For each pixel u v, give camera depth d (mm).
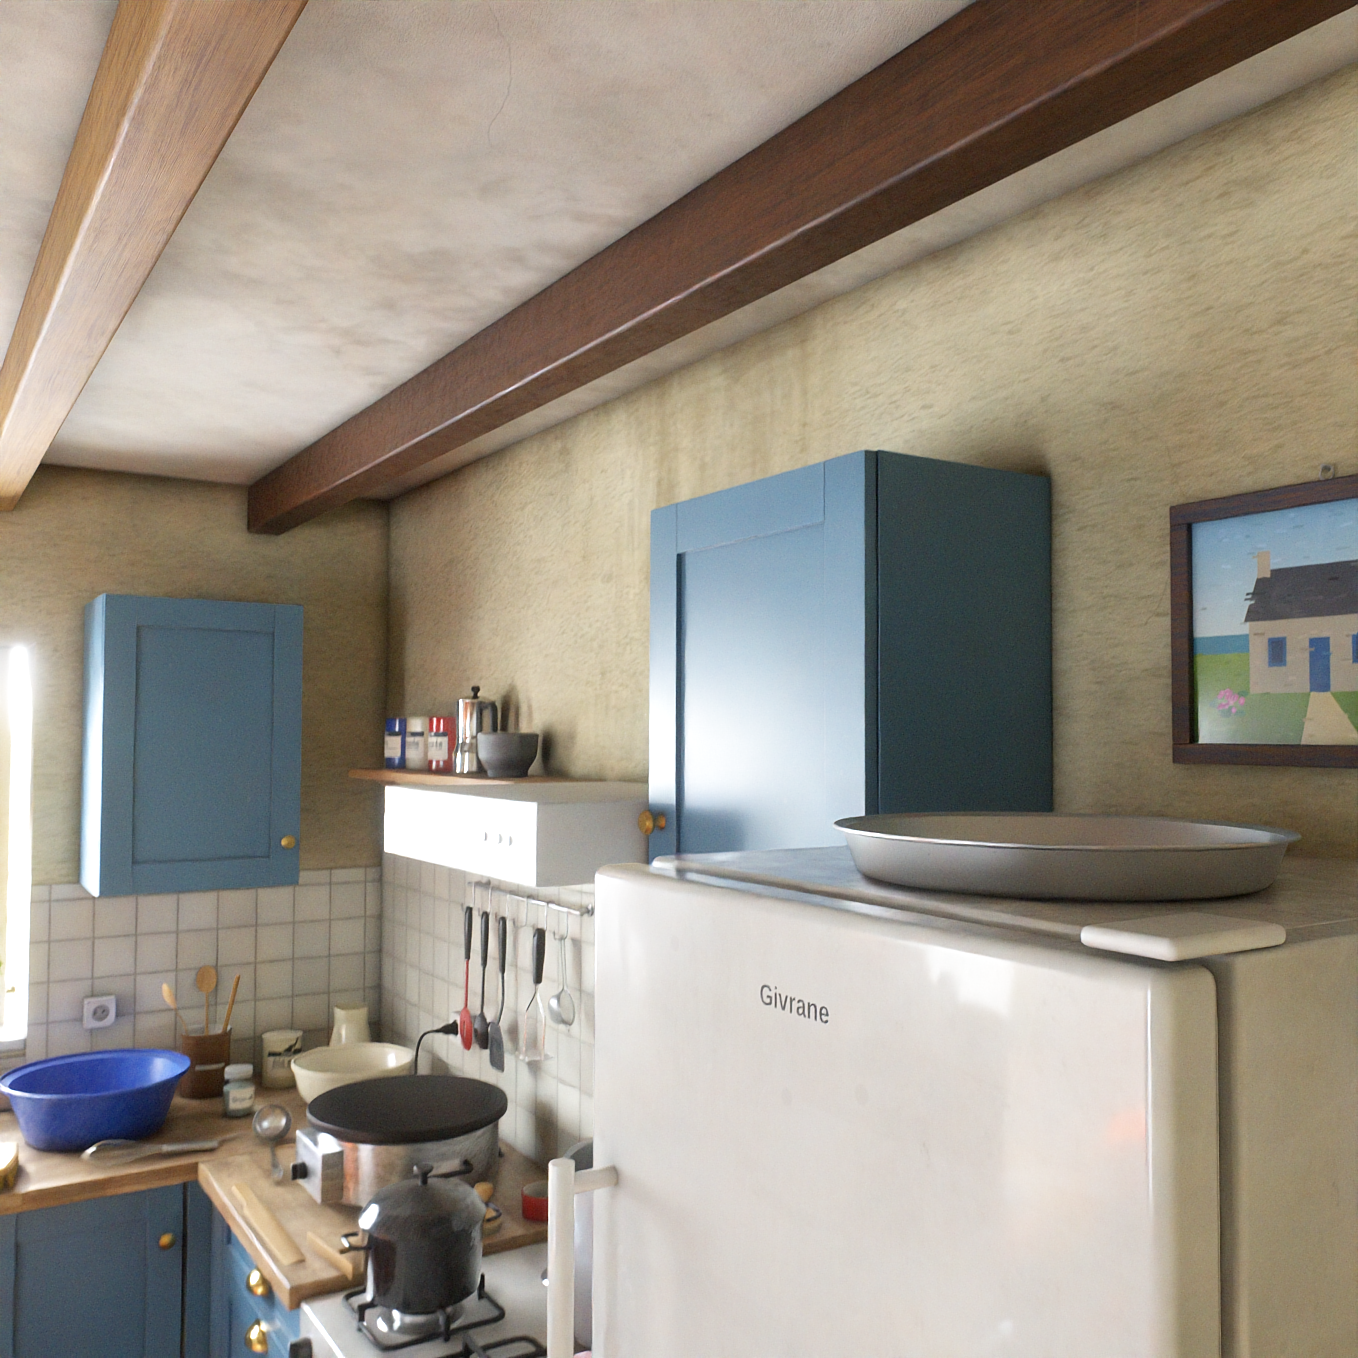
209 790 2986
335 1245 2234
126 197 1246
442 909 3144
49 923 3075
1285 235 1282
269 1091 3186
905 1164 774
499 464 2930
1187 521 1352
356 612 3522
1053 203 1541
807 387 1948
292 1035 3242
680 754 1691
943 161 1160
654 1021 1028
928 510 1420
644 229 1605
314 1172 2380
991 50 1100
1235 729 1310
